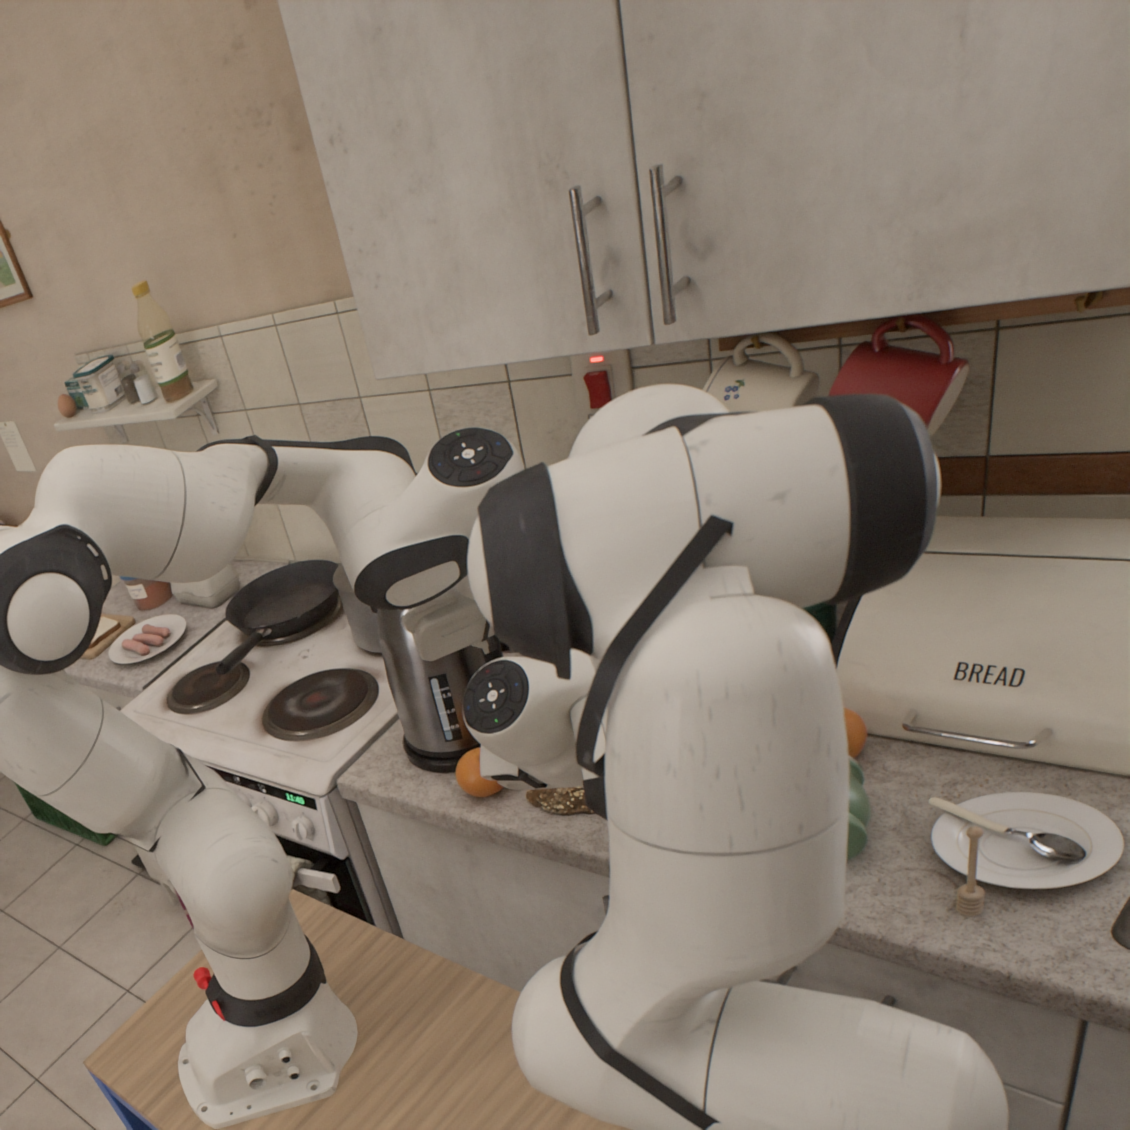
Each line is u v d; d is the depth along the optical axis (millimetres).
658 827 517
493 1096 1050
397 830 1608
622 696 514
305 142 1603
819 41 858
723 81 923
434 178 1178
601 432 610
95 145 1930
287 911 1057
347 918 1332
